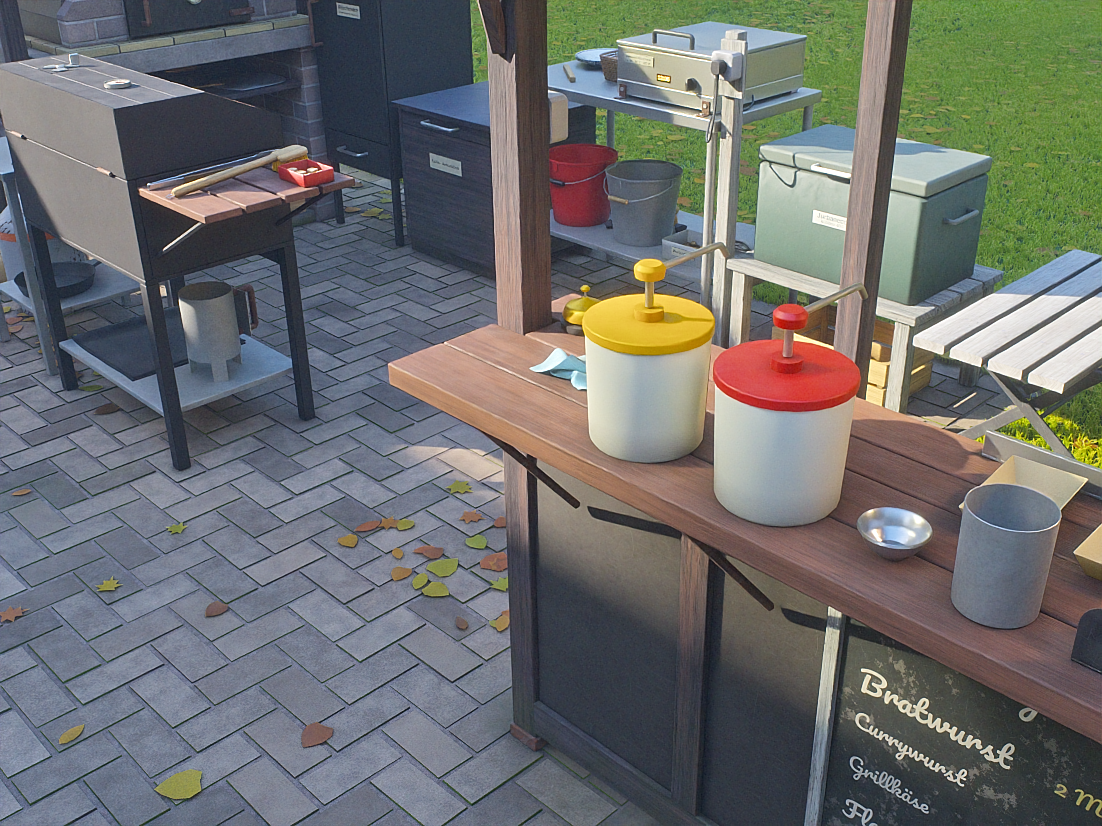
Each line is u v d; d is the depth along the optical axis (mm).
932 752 1705
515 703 2498
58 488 3478
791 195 3740
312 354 4284
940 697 1661
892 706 1732
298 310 3664
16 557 3166
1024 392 3929
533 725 2476
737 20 10168
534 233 2006
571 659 2315
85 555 3170
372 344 4357
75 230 3515
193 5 4855
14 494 3443
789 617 1844
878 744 1777
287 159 3230
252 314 3785
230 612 2946
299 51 5245
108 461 3614
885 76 2619
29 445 3718
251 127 3350
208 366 3777
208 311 3570
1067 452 3249
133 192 3170
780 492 1485
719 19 10253
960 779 1684
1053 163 6212
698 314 1653
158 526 3292
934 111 7265
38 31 4777
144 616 2936
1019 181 5949
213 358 3638
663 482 1613
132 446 3696
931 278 3589
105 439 3740
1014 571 1285
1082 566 1405
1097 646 1246
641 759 2256
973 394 3940
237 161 3313
